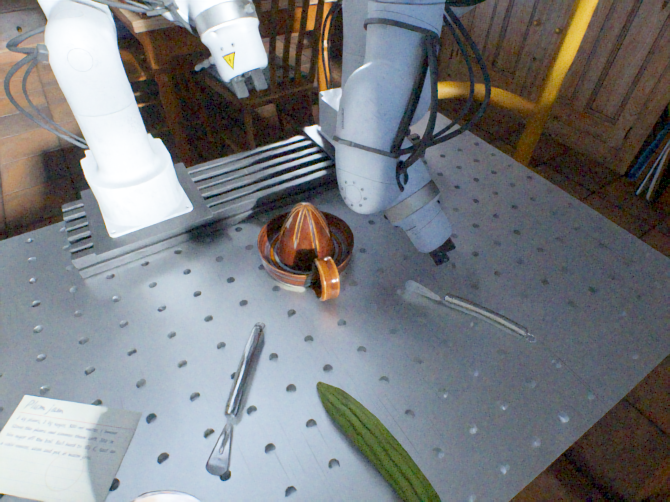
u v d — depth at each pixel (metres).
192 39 1.501
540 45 2.166
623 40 1.840
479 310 0.545
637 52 1.809
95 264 0.587
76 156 2.069
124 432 0.435
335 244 0.636
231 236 0.660
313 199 0.735
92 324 0.533
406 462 0.390
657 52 1.736
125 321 0.541
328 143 0.787
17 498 0.385
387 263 0.627
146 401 0.461
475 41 2.508
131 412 0.451
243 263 0.619
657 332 0.546
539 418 0.459
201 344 0.517
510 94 1.803
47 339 0.514
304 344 0.521
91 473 0.404
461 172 0.810
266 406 0.462
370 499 0.397
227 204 0.655
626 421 1.157
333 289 0.526
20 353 0.498
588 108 2.096
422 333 0.538
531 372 0.500
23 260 0.611
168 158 0.603
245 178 0.708
